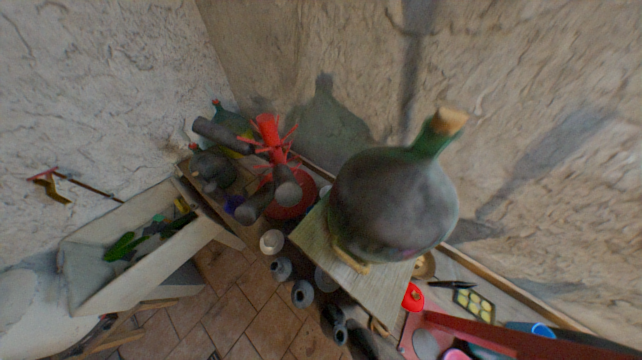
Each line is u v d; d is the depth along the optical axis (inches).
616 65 8.81
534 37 9.90
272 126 19.37
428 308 22.50
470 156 16.41
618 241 13.36
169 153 38.34
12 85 19.63
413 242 9.18
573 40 9.15
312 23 17.79
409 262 16.16
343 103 22.43
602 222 13.24
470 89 13.24
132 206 35.90
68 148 25.75
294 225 27.77
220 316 45.93
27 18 18.29
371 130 22.31
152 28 26.32
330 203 14.04
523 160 14.07
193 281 46.44
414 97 16.26
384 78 17.09
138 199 36.16
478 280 25.01
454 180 19.31
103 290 24.82
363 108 20.89
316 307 22.62
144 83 29.01
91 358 39.95
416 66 14.65
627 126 9.84
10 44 18.11
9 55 18.44
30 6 18.07
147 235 37.93
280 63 25.02
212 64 35.57
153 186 37.90
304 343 42.79
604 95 9.63
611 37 8.40
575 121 10.96
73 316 22.96
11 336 21.32
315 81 22.93
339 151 30.13
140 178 36.18
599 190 12.26
